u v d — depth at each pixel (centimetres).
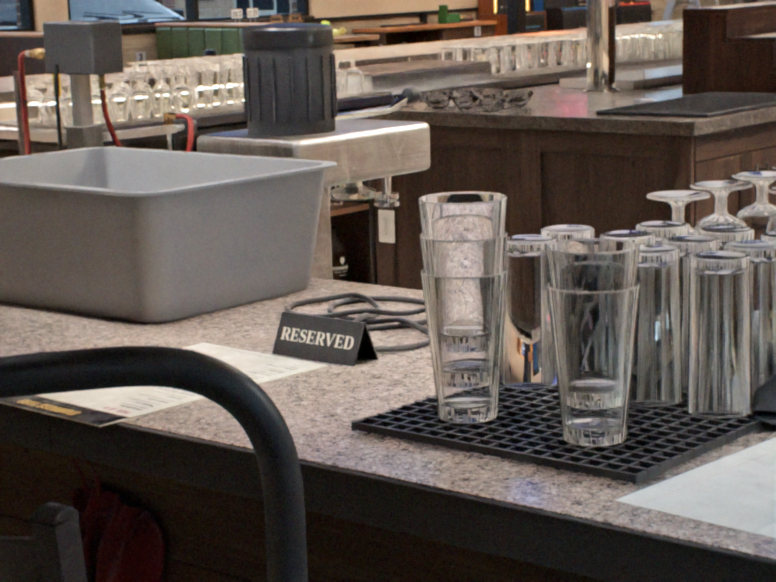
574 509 148.4
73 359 120.7
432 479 158.1
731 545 138.5
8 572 157.2
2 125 676.2
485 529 152.4
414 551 199.0
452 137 591.1
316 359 206.7
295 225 246.8
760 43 608.5
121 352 121.7
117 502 227.4
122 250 229.4
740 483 154.4
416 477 158.9
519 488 154.7
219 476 172.9
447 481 157.4
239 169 261.9
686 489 153.0
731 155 554.4
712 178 545.7
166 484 224.2
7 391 119.8
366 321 226.4
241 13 1498.1
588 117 552.8
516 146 574.9
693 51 625.3
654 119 538.8
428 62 865.9
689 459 160.6
